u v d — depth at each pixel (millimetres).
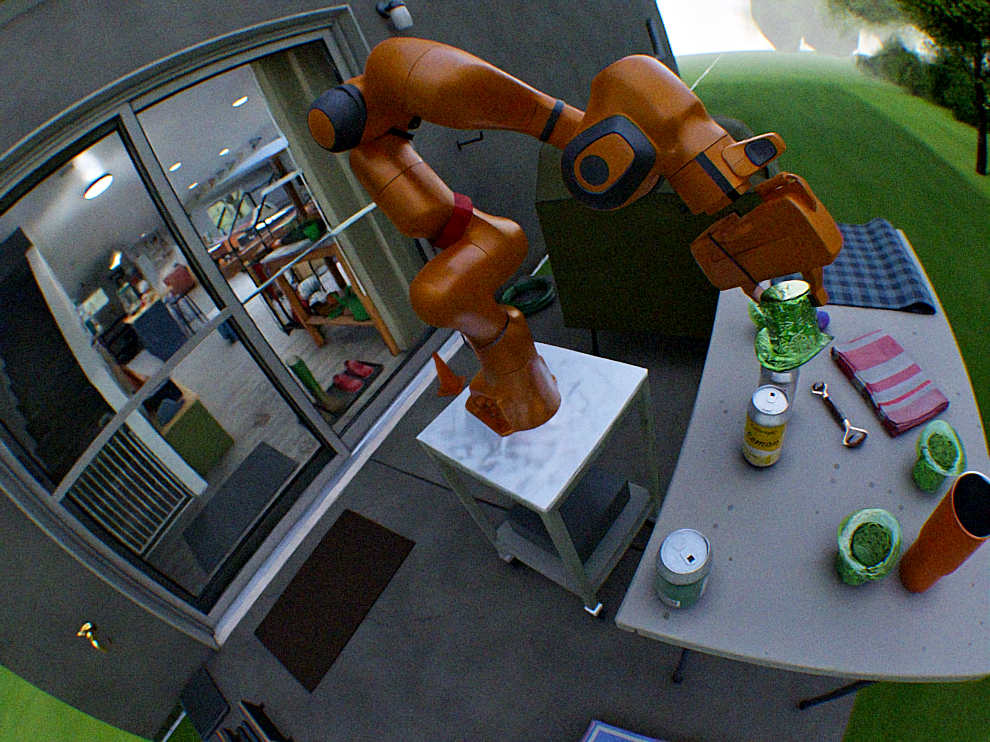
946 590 239
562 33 3163
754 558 443
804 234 284
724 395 666
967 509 226
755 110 5354
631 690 885
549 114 481
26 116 582
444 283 626
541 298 2480
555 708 918
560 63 3162
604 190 389
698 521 522
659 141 344
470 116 459
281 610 1462
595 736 717
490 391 843
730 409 639
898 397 472
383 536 1625
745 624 384
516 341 752
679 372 1732
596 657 1003
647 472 1063
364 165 614
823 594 355
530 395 818
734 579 435
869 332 602
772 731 607
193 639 1277
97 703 810
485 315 686
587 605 1033
